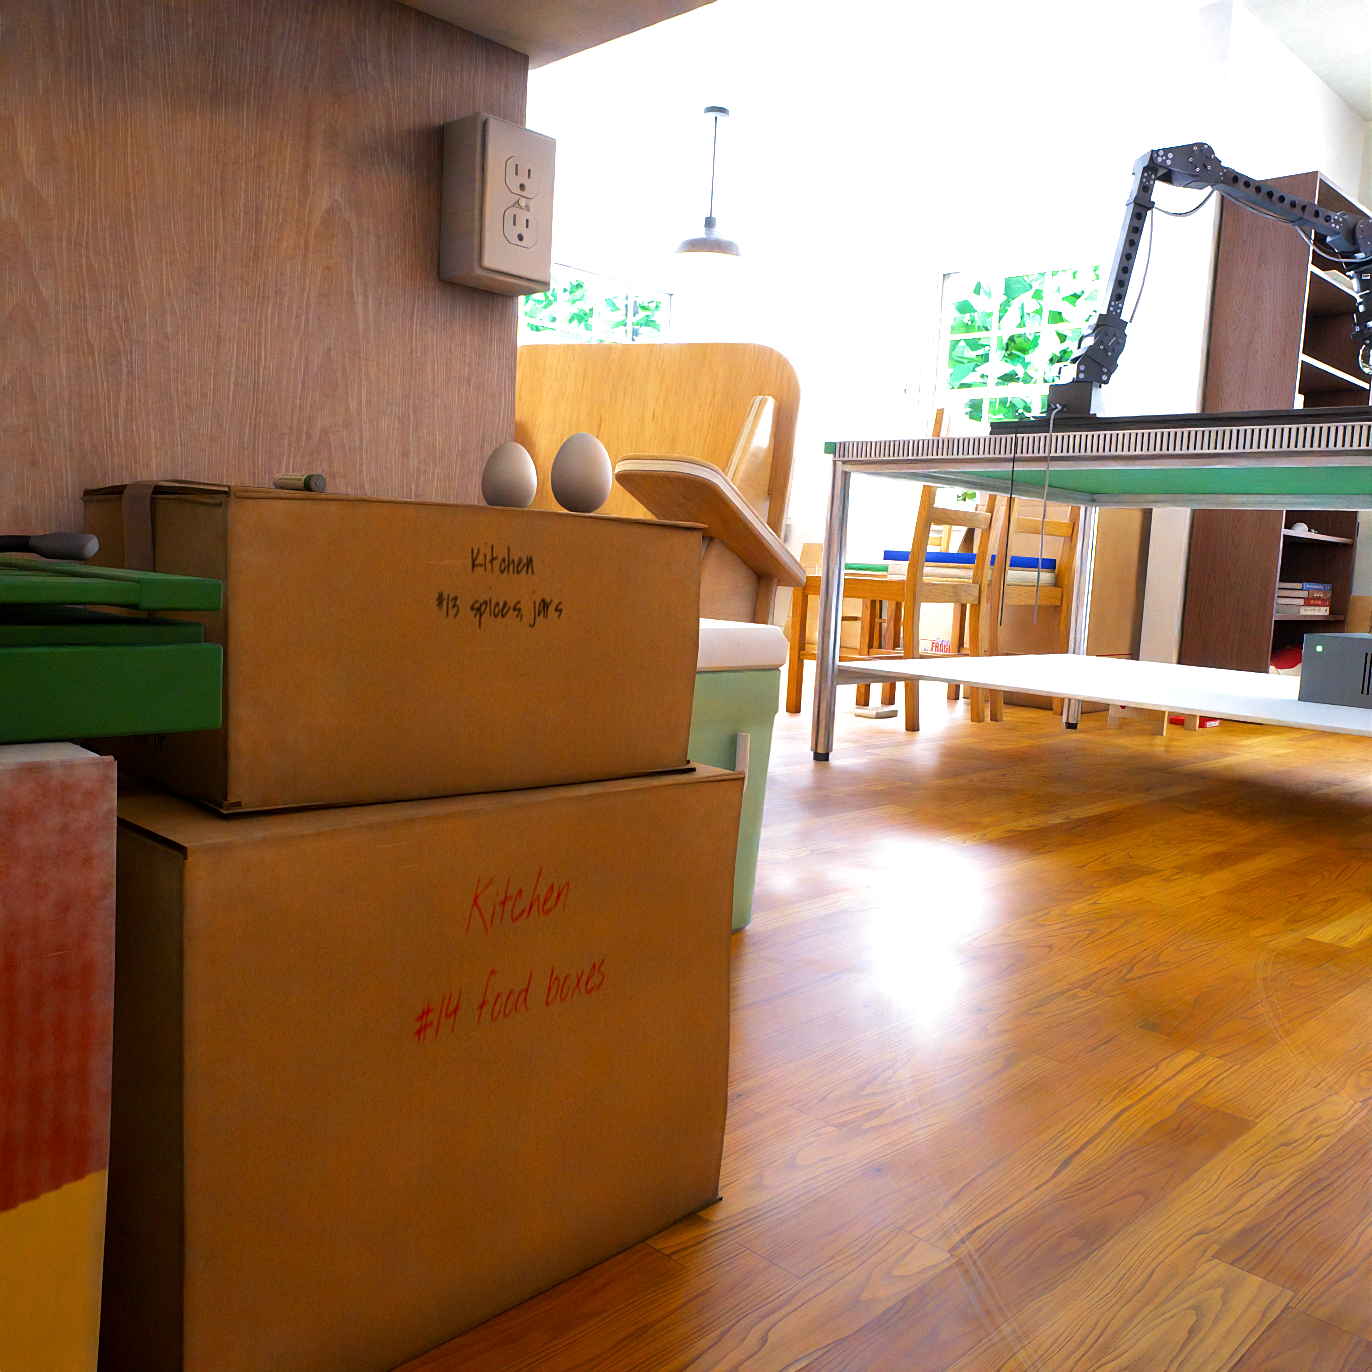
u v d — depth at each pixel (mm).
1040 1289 807
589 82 5219
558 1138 768
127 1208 636
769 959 1447
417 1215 694
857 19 4479
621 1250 822
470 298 1031
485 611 719
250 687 635
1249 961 1541
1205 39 4226
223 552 621
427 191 991
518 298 1066
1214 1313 791
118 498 735
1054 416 2463
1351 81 4787
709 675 1418
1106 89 4995
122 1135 635
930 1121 1045
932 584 3610
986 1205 911
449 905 687
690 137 5834
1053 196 6186
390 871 655
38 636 425
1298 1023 1330
